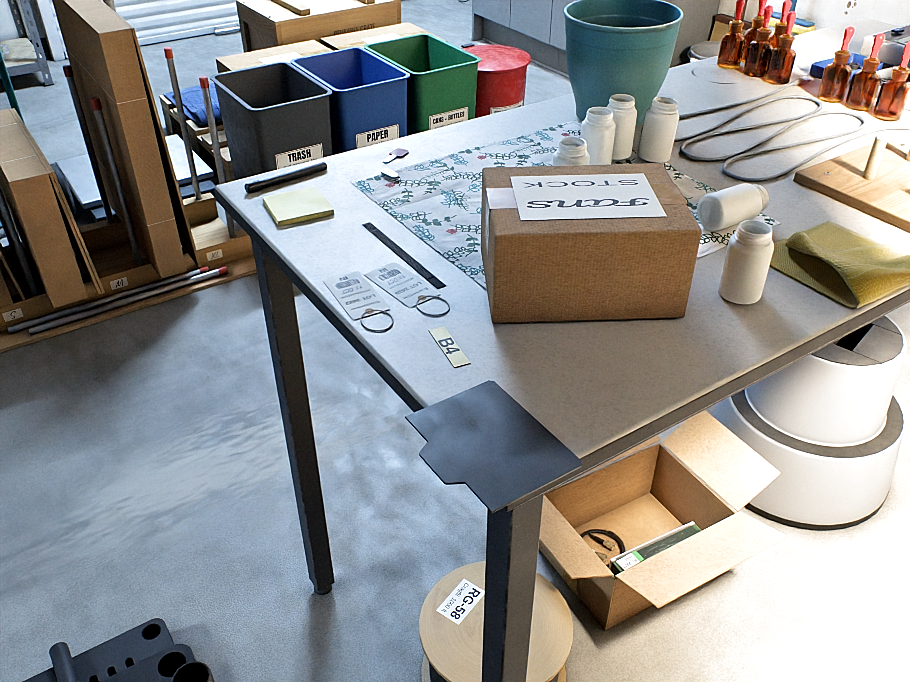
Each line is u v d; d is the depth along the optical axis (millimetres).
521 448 734
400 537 1795
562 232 825
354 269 981
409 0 5286
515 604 871
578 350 853
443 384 810
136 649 1521
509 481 703
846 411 1688
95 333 2399
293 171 1169
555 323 892
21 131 2371
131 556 1756
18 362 2291
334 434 2056
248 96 2793
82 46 2278
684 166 1207
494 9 4345
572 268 848
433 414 771
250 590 1686
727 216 1020
